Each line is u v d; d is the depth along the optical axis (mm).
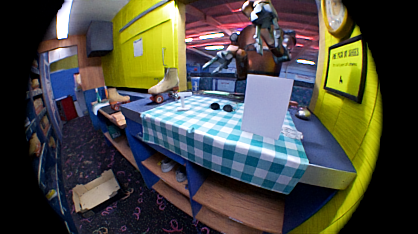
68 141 1673
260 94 307
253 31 727
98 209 709
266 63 766
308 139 311
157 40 954
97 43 1263
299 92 3814
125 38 1205
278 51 503
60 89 4436
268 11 280
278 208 513
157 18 862
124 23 1176
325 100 425
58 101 2254
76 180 946
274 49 498
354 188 118
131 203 914
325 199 217
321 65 471
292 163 235
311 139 309
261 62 778
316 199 267
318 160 217
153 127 498
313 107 568
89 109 2034
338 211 135
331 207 177
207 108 596
